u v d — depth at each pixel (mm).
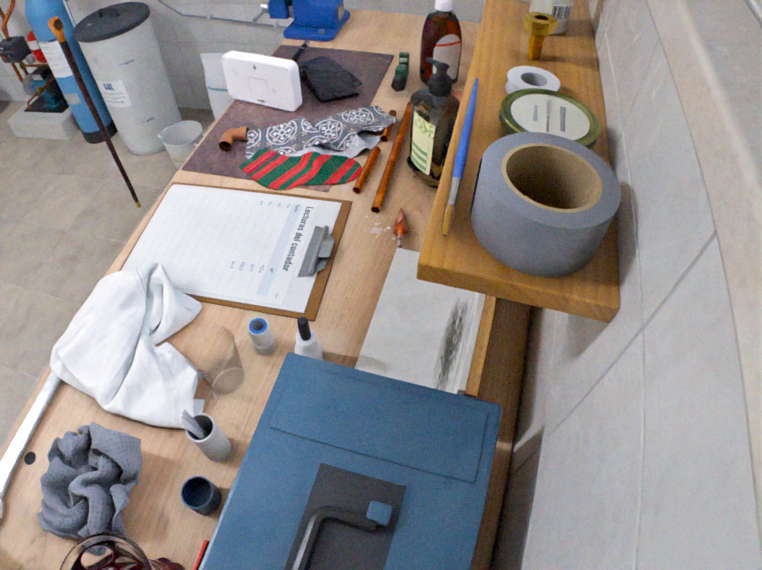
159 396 575
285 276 692
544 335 533
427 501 372
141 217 2048
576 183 325
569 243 288
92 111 1646
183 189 810
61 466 521
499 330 628
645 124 303
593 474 277
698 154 148
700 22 166
